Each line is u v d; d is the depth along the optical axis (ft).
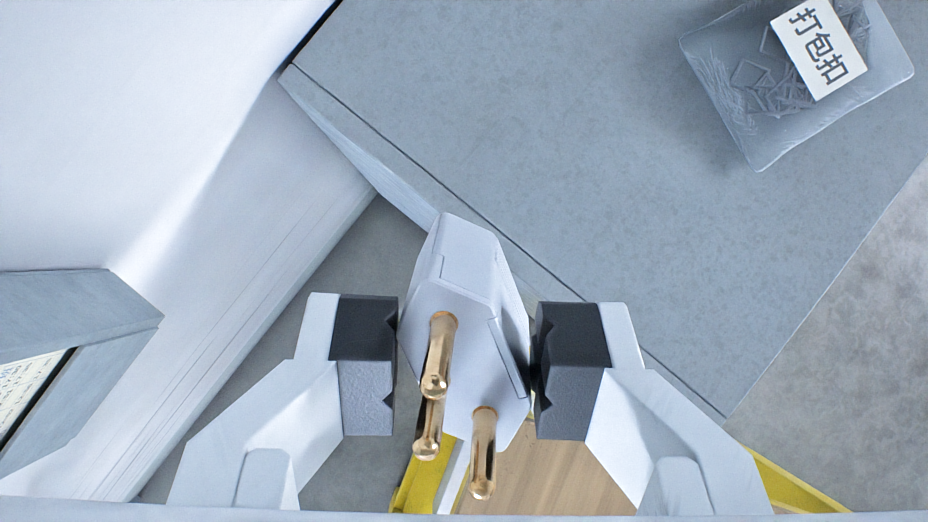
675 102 1.569
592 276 1.568
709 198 1.575
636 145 1.567
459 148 1.552
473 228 0.444
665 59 1.567
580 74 1.560
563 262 1.565
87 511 0.236
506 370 0.377
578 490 1.691
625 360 0.348
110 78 1.002
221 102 1.413
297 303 4.410
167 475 4.394
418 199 1.679
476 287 0.372
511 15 1.552
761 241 1.582
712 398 1.583
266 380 0.323
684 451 0.306
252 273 2.842
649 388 0.333
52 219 1.136
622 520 0.249
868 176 1.589
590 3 1.558
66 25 0.833
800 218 1.584
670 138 1.570
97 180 1.183
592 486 1.693
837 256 1.589
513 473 1.685
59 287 1.191
